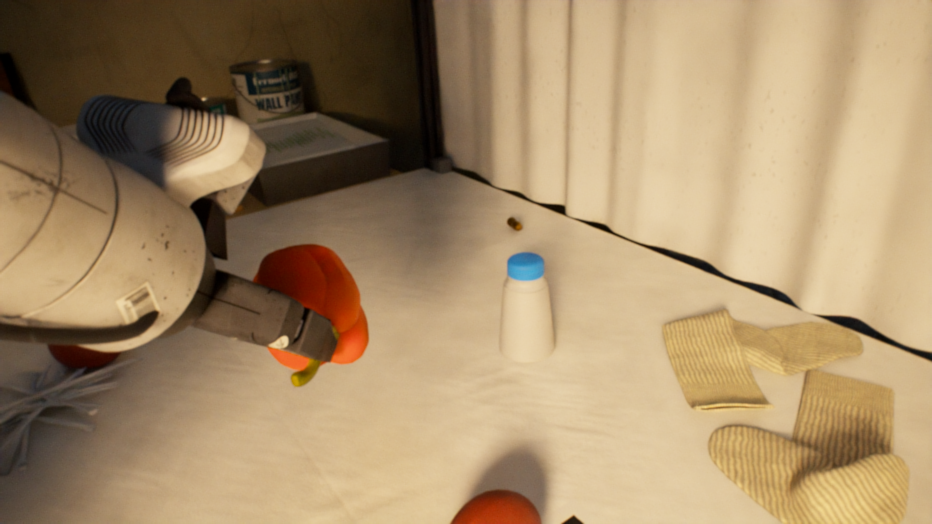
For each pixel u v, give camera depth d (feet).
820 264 2.333
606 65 2.954
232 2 5.375
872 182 2.164
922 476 1.678
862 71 2.039
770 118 2.375
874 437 1.797
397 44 6.361
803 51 2.233
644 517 1.607
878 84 2.033
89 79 4.973
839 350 2.154
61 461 1.903
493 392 2.090
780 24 2.240
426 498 1.700
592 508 1.641
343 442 1.913
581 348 2.289
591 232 3.197
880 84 2.032
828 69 2.173
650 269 2.807
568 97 3.185
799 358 2.143
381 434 1.936
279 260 1.390
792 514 1.573
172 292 0.856
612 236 3.140
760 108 2.383
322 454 1.871
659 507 1.632
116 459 1.899
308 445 1.909
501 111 3.643
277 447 1.908
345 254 3.116
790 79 2.290
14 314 0.732
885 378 2.048
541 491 1.701
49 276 0.700
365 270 2.947
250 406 2.091
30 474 1.861
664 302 2.547
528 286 2.140
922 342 2.164
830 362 2.139
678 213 2.878
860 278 2.313
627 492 1.682
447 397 2.079
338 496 1.723
